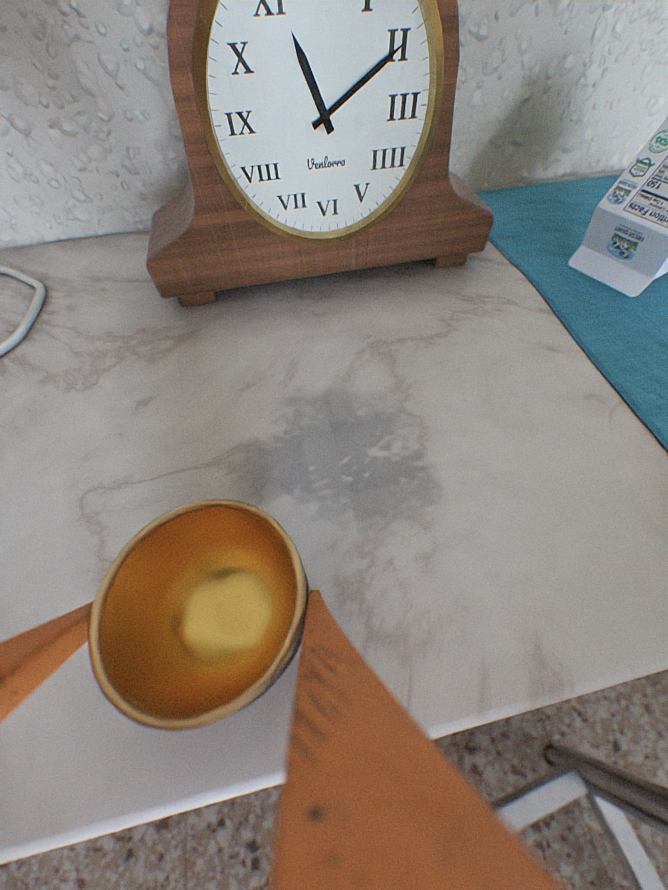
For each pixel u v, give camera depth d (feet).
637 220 0.765
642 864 1.852
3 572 0.542
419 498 0.595
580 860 2.168
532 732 2.503
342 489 0.605
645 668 0.462
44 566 0.546
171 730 0.307
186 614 0.479
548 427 0.667
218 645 0.466
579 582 0.519
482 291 0.893
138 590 0.423
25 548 0.562
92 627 0.350
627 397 0.696
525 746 2.463
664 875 2.127
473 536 0.558
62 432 0.683
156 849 2.229
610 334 0.795
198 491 0.610
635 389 0.706
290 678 0.462
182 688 0.399
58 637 0.321
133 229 1.098
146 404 0.716
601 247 0.870
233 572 0.514
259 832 2.262
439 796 0.173
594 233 0.858
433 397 0.711
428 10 0.520
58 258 1.014
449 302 0.872
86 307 0.890
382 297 0.887
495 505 0.585
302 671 0.272
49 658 0.310
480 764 2.417
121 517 0.587
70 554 0.555
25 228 1.033
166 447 0.659
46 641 0.310
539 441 0.651
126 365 0.777
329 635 0.322
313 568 0.537
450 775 0.185
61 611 0.511
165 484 0.618
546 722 2.532
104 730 0.437
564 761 2.178
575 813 2.279
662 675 2.666
